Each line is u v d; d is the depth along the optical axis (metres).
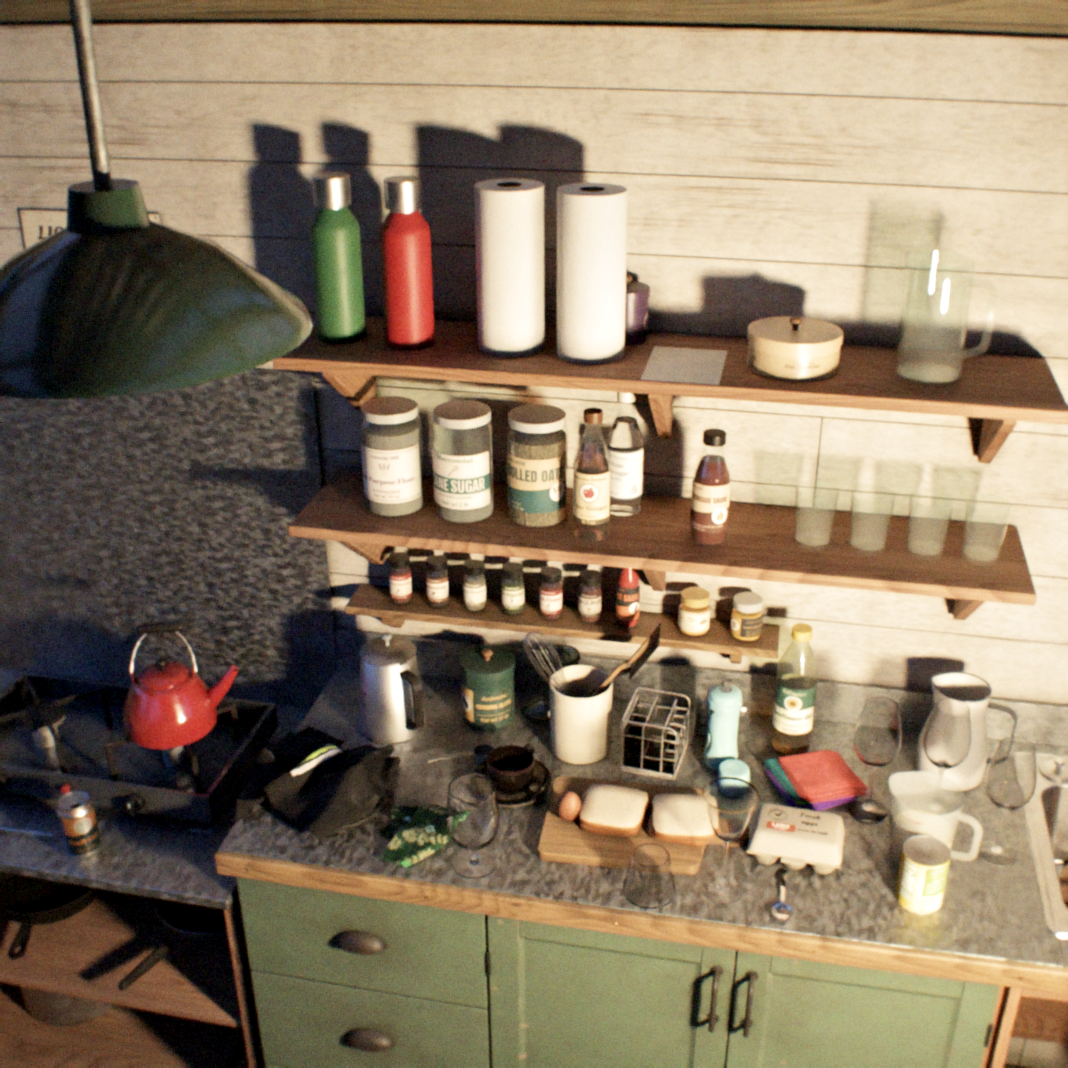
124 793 2.415
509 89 2.155
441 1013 2.271
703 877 2.132
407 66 2.174
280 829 2.249
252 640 2.764
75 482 2.683
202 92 2.269
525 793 2.321
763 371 2.059
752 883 2.117
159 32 2.237
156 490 2.648
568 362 2.133
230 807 2.494
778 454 2.338
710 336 2.269
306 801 2.265
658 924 2.042
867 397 1.981
